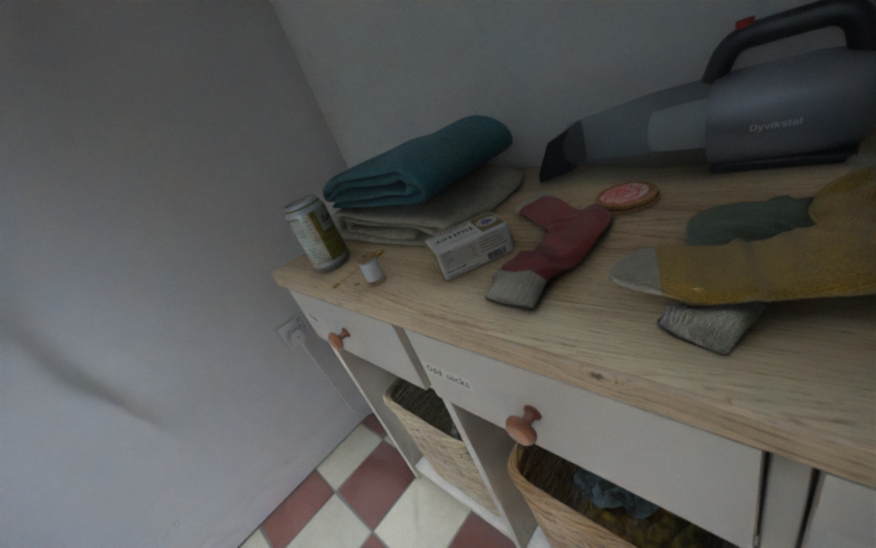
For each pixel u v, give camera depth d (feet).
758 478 0.768
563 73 1.999
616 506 2.223
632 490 1.102
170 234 2.897
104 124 2.575
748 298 0.754
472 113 2.521
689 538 2.096
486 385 1.328
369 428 4.282
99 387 2.714
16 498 2.485
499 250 1.489
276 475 3.741
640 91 1.816
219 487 3.371
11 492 2.466
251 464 3.549
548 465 2.402
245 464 3.509
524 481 1.972
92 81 2.513
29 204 2.380
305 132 3.546
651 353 0.862
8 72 2.257
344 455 4.057
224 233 3.160
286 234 3.534
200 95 2.932
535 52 2.031
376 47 2.735
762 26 1.241
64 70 2.420
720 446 0.783
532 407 1.197
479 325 1.177
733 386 0.731
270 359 3.561
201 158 2.983
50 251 2.465
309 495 3.770
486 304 1.263
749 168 1.407
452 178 1.738
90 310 2.631
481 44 2.204
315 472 3.994
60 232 2.487
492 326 1.150
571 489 2.668
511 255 1.496
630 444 0.979
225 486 3.407
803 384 0.692
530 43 2.021
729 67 1.358
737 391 0.720
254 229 3.326
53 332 2.519
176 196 2.897
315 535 3.383
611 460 1.082
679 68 1.672
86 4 2.455
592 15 1.770
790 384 0.699
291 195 3.524
